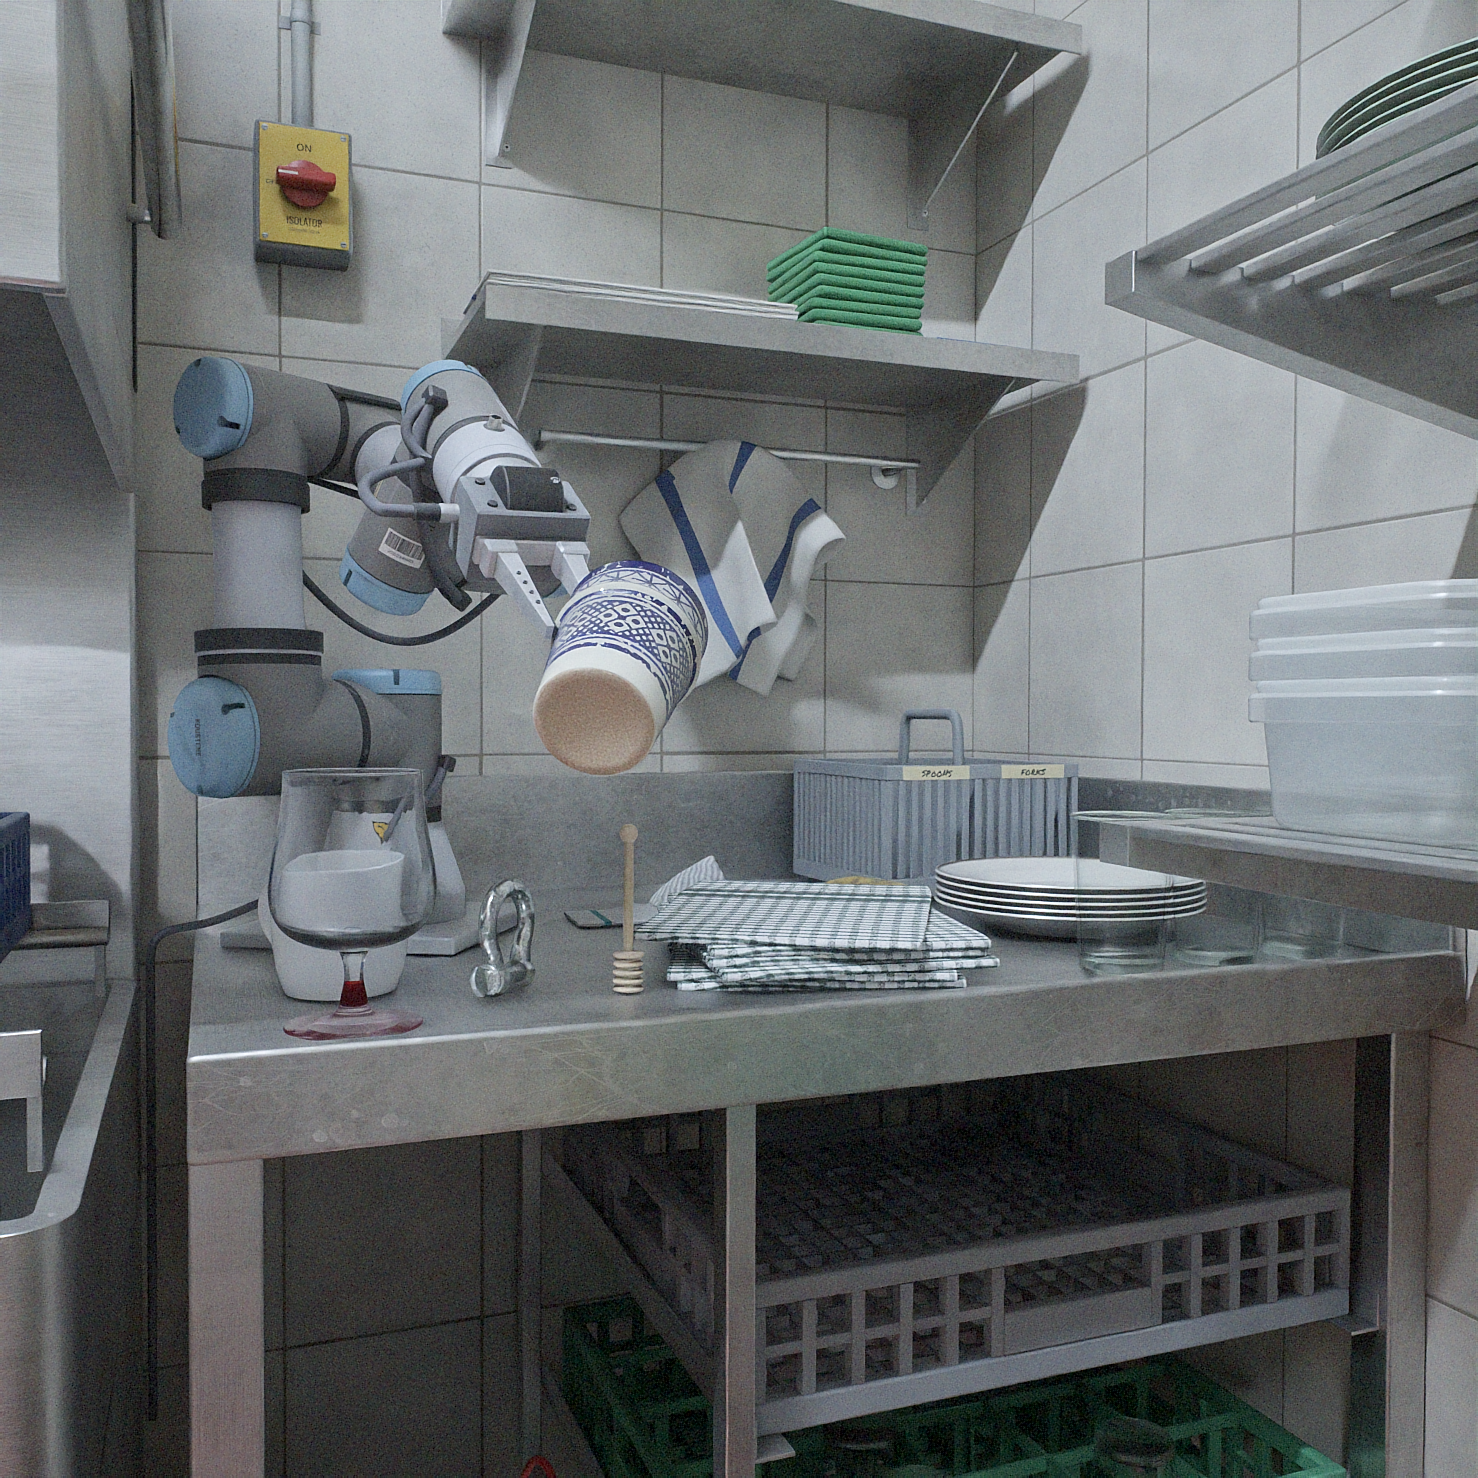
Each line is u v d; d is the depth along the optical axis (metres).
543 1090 0.748
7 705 1.207
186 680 1.326
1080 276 1.445
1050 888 1.077
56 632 1.221
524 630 1.447
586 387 1.466
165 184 1.034
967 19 1.354
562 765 1.465
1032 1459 1.073
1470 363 0.898
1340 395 1.115
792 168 1.549
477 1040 0.734
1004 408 1.584
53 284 0.635
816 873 1.443
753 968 0.890
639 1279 1.069
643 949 1.062
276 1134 0.697
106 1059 0.955
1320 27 1.133
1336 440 1.119
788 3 1.341
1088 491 1.434
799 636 1.543
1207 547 1.264
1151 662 1.339
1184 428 1.292
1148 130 1.340
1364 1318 1.043
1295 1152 1.165
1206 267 0.807
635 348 1.348
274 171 1.291
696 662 0.719
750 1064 0.793
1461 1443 1.012
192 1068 0.682
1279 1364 1.183
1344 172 0.665
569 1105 0.754
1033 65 1.468
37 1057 0.700
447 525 0.889
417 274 1.398
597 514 1.474
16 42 0.627
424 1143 1.420
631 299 1.294
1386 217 0.726
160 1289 1.329
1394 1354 1.026
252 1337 0.726
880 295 1.386
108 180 0.919
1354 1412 1.055
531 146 1.439
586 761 0.673
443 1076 0.728
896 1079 0.829
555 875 1.424
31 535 1.212
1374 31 1.080
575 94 1.455
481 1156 1.442
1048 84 1.498
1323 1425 1.137
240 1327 0.723
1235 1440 1.153
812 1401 0.882
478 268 1.421
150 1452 1.329
